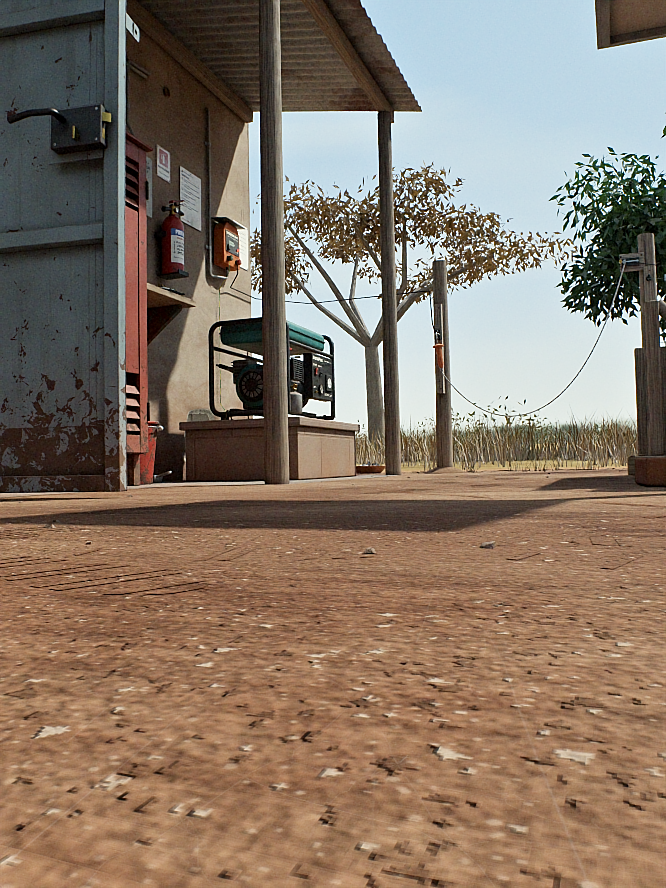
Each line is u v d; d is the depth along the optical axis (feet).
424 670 0.771
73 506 4.323
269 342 8.530
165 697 0.699
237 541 2.153
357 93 13.333
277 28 8.715
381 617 1.041
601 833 0.424
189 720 0.635
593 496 4.258
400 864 0.399
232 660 0.828
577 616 1.013
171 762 0.545
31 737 0.598
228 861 0.406
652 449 6.334
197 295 13.023
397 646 0.874
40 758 0.554
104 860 0.408
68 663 0.825
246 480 10.822
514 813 0.453
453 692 0.695
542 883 0.375
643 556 1.612
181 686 0.733
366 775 0.515
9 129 6.008
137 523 2.883
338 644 0.891
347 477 12.111
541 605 1.097
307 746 0.571
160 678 0.762
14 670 0.798
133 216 8.898
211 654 0.856
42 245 5.810
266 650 0.869
